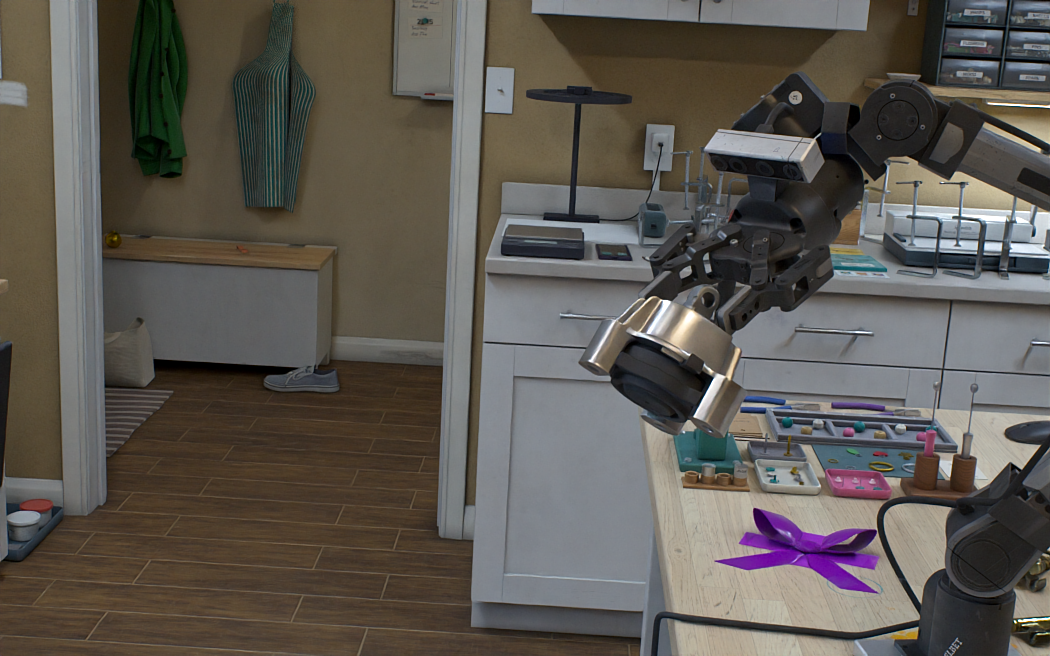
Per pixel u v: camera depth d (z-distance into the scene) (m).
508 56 3.480
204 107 5.277
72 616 3.205
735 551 1.479
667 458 1.765
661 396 0.980
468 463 3.734
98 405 3.803
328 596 3.382
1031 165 1.069
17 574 3.409
